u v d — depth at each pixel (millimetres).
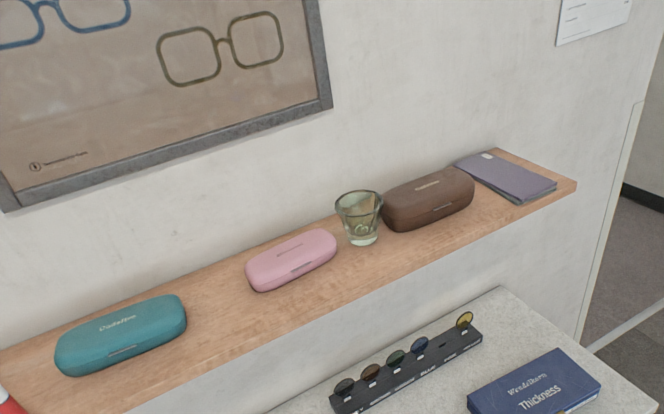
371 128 760
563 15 847
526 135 962
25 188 547
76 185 566
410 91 764
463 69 797
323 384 1006
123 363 574
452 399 930
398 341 1079
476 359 1004
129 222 634
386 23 684
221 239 719
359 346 1021
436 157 864
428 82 773
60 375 572
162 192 637
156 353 580
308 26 617
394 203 702
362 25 667
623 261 2302
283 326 595
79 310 659
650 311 2012
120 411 530
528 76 883
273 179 715
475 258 1081
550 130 994
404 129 795
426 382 973
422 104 789
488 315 1106
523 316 1087
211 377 847
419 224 713
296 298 630
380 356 1049
